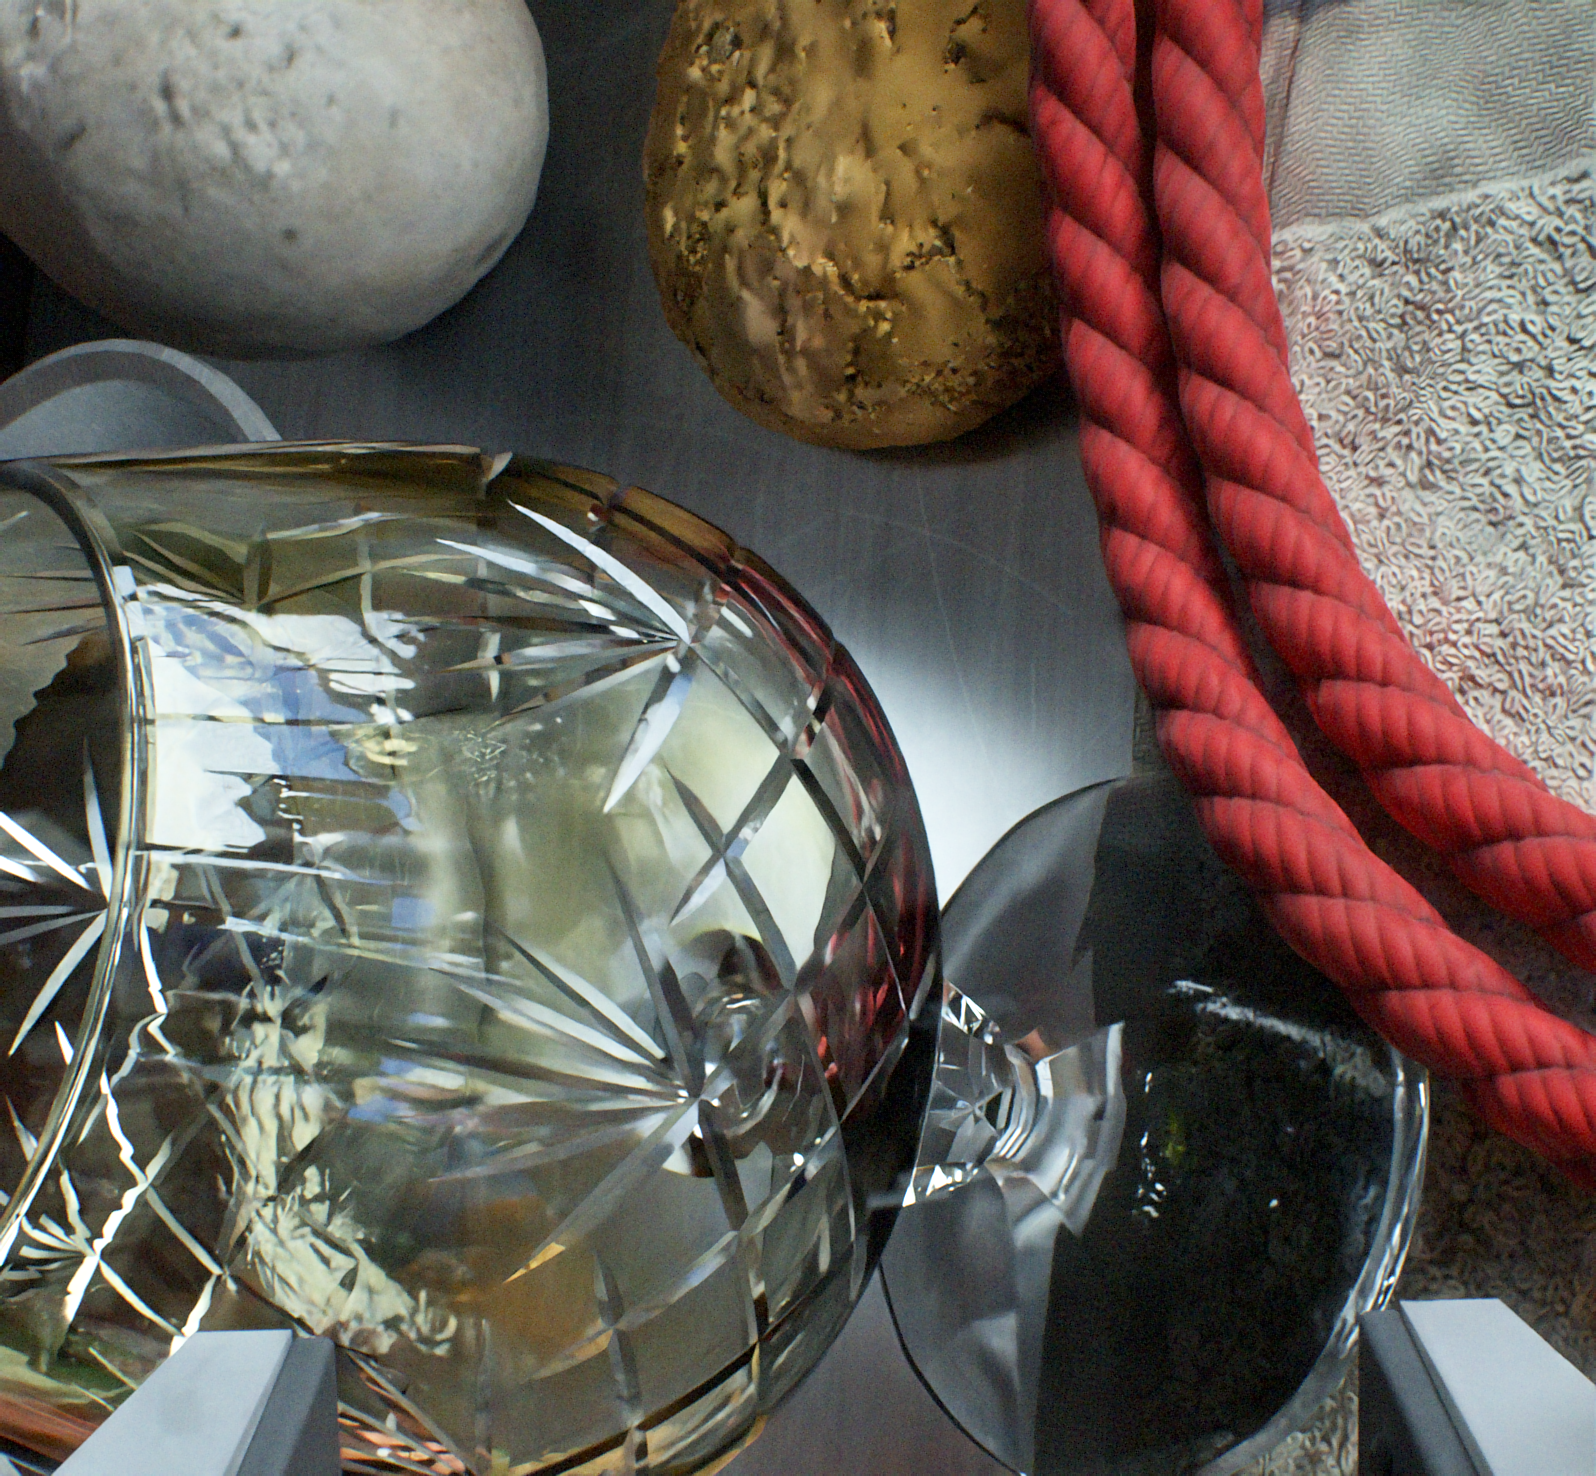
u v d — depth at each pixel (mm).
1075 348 311
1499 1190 268
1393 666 276
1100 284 310
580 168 411
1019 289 326
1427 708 272
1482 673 280
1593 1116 249
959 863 332
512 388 413
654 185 371
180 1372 145
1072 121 312
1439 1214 272
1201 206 303
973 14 330
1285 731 284
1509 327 285
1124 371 307
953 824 334
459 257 391
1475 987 259
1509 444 282
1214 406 295
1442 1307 149
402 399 433
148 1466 134
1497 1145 269
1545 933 259
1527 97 289
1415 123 298
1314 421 300
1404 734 271
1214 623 292
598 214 406
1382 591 290
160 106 380
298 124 375
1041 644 329
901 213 333
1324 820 273
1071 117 312
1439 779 267
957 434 342
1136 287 310
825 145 342
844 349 341
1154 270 312
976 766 333
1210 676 286
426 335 432
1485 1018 257
